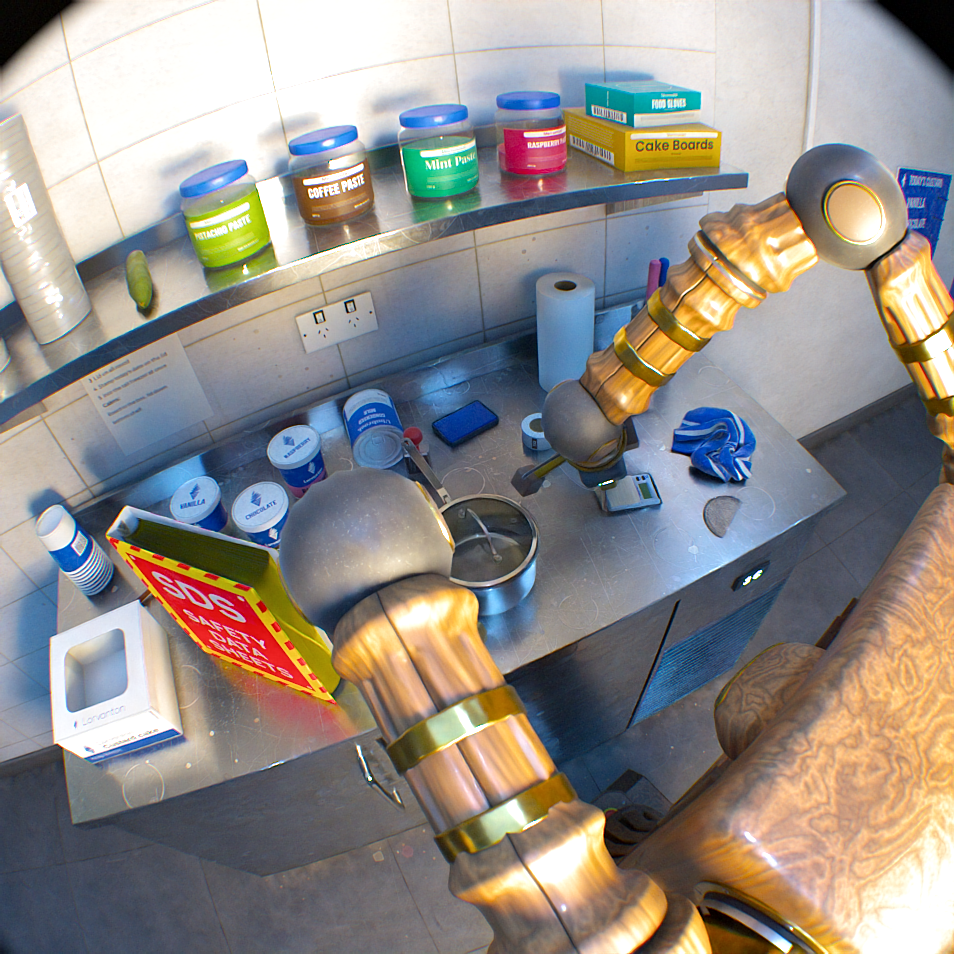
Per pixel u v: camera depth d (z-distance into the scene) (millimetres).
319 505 284
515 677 849
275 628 645
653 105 709
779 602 1823
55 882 1304
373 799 1083
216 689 840
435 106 674
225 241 628
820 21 822
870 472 2139
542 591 910
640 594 889
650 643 1062
